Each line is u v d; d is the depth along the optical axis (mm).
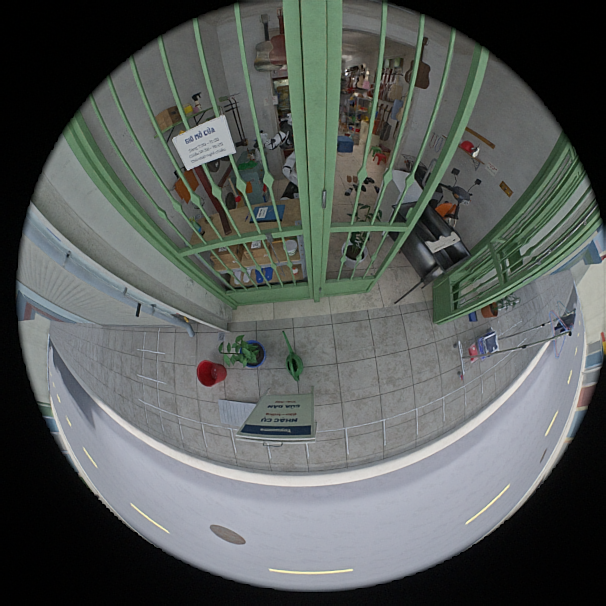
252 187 1789
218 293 1365
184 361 1493
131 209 402
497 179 883
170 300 858
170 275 818
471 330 1548
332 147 423
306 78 187
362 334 1617
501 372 1236
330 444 1186
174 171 705
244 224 925
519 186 597
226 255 1134
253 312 1725
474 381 1282
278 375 1476
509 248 718
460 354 1353
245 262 1240
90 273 378
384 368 1474
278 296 1652
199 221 976
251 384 1435
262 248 1164
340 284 1531
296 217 929
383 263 1239
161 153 520
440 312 1522
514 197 737
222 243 808
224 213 945
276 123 1728
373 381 1430
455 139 297
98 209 231
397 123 2290
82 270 307
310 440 676
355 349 1562
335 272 1891
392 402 1329
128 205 375
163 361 1469
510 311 1585
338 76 186
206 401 1331
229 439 1173
